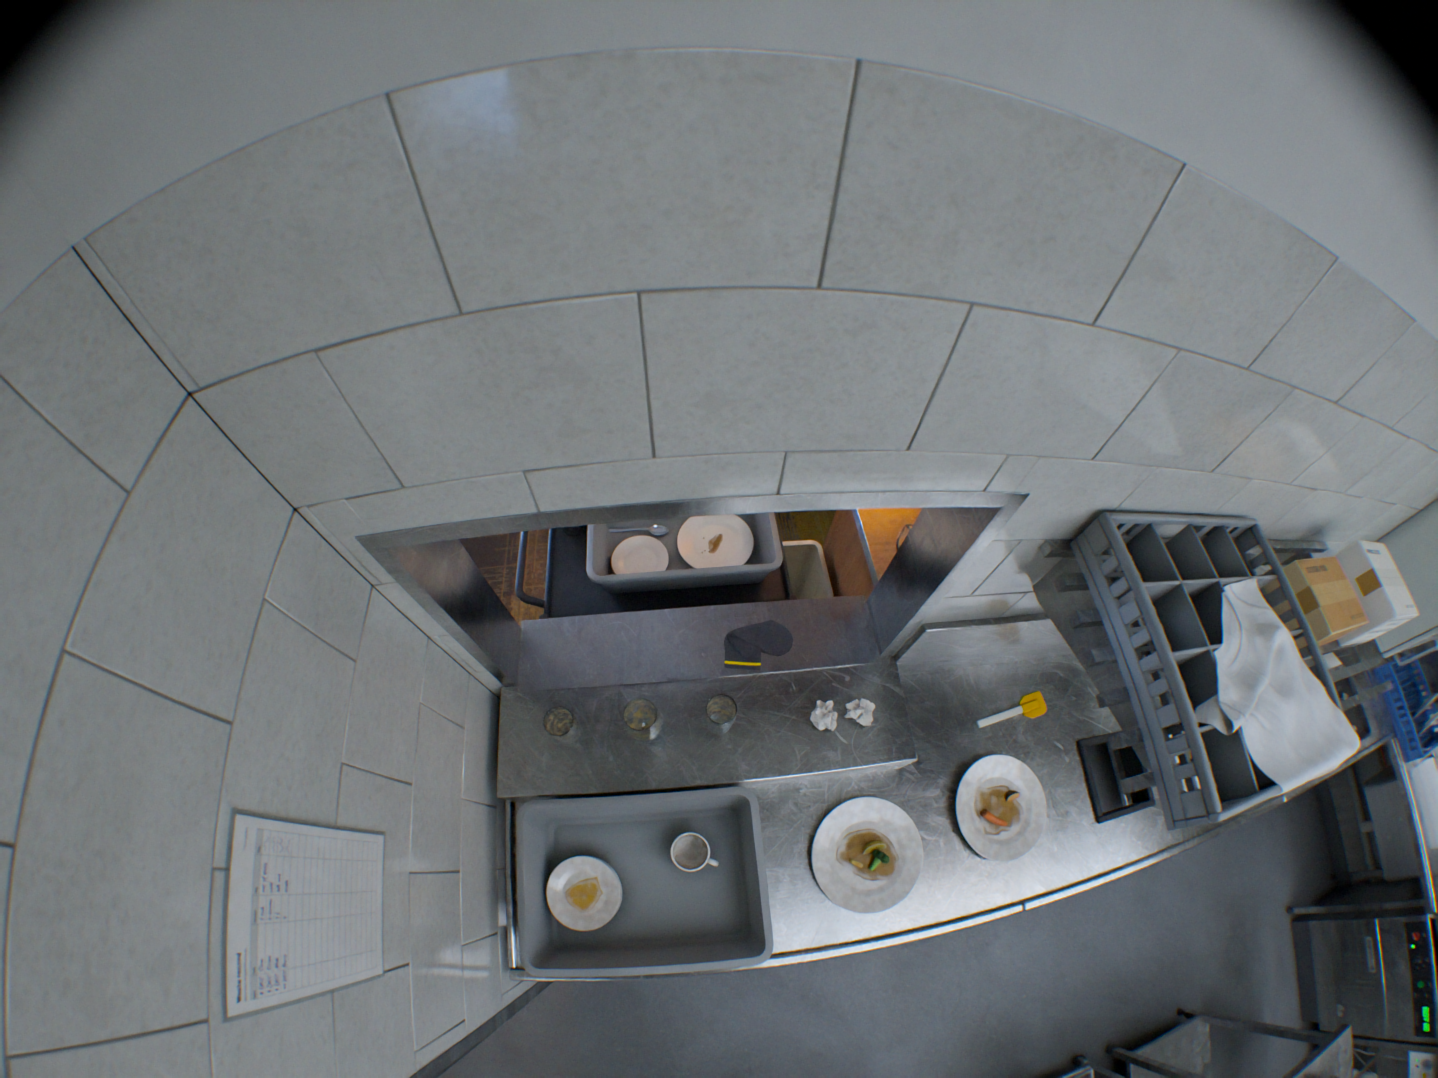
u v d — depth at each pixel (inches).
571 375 16.85
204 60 4.76
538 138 9.37
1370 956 41.09
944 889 42.25
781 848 44.27
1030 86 7.81
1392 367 12.60
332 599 23.63
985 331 15.75
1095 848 43.10
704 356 16.73
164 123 5.54
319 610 22.45
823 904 42.01
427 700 33.94
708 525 60.34
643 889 42.42
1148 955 64.82
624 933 40.67
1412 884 42.38
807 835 44.77
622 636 47.89
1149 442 20.96
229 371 13.10
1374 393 14.61
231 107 6.09
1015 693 50.75
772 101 9.02
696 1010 65.46
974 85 8.12
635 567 57.79
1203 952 63.44
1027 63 7.26
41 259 5.86
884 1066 60.83
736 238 12.70
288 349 13.19
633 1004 65.67
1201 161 8.22
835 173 10.85
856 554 63.47
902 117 9.21
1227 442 20.43
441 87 7.62
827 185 11.19
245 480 16.97
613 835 44.46
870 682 46.37
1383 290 9.23
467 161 9.53
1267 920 63.96
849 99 8.91
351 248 10.85
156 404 11.75
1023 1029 61.71
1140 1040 57.92
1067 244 12.10
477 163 9.64
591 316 14.75
